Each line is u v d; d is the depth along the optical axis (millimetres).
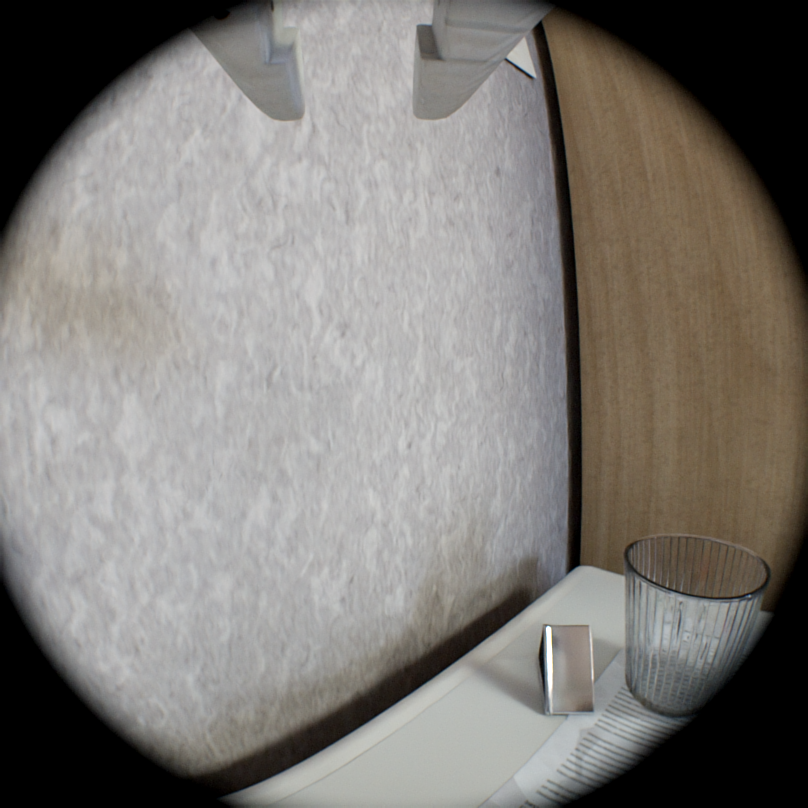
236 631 219
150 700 185
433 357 320
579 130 413
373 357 280
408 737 193
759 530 315
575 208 433
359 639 278
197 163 198
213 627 210
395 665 301
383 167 281
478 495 363
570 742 176
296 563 244
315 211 247
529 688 221
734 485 333
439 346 324
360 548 277
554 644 213
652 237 372
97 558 173
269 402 231
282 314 235
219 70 199
